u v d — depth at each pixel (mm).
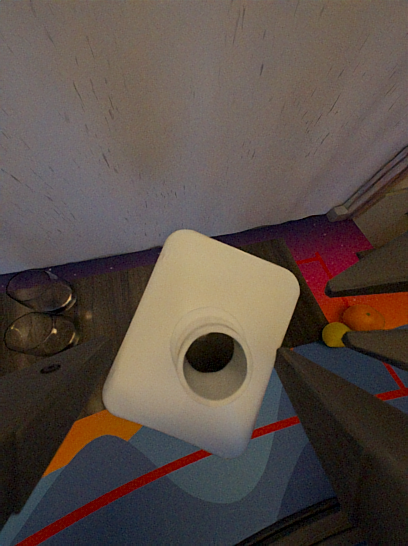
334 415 57
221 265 91
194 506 403
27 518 391
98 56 256
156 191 431
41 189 375
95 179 372
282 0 262
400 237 89
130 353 87
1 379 61
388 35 331
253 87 319
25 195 376
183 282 86
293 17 275
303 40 294
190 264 89
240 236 661
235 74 300
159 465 419
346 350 537
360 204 650
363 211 949
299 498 421
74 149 324
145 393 85
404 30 332
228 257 94
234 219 597
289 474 431
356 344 83
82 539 384
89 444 425
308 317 562
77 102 279
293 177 517
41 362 69
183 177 419
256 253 636
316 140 439
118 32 245
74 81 265
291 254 643
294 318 557
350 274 92
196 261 89
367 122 442
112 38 248
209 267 90
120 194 414
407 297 612
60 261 568
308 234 684
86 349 77
